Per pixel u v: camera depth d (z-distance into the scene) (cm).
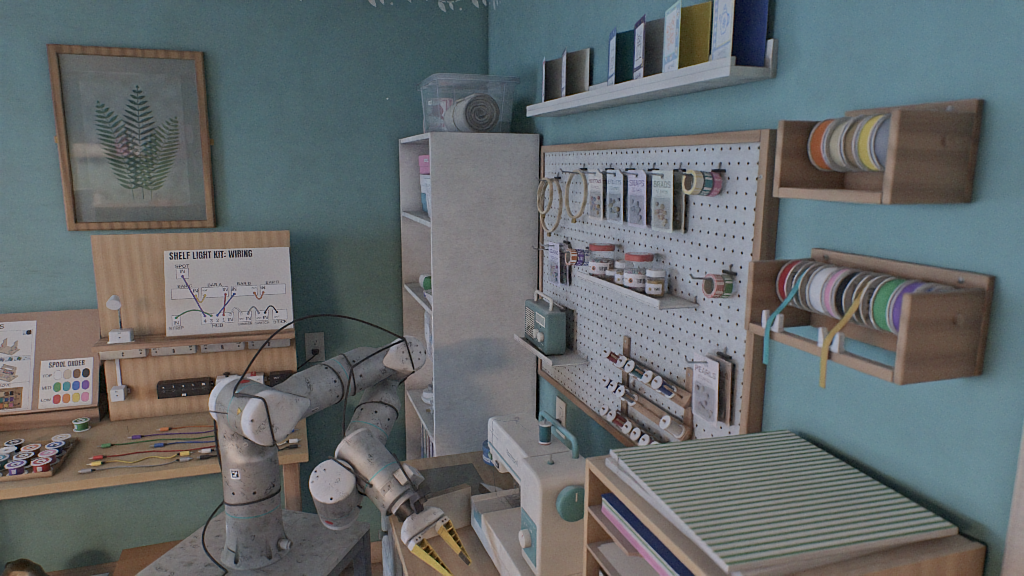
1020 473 73.2
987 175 76.7
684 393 131.9
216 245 222.7
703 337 127.6
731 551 72.8
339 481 146.7
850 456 98.1
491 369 215.9
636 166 148.7
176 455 194.9
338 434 266.8
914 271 85.0
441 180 200.2
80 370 221.5
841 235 97.5
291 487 202.6
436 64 253.6
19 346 218.8
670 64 126.8
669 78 122.5
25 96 215.4
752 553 72.5
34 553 239.9
